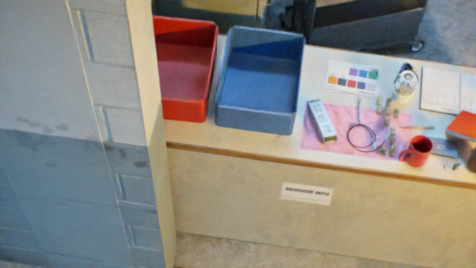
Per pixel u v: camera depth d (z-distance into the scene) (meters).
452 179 2.469
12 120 2.143
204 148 2.508
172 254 3.132
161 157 2.457
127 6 1.652
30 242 2.961
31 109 2.075
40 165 2.363
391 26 3.742
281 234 3.097
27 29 1.762
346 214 2.856
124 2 1.633
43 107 2.056
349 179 2.620
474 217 2.728
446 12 4.211
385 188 2.638
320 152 2.514
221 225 3.107
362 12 3.693
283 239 3.138
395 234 2.943
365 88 2.683
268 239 3.160
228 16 3.211
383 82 2.709
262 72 2.710
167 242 2.912
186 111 2.508
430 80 2.711
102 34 1.741
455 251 2.998
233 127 2.547
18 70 1.917
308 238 3.093
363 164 2.492
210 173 2.730
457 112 2.627
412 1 3.753
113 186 2.420
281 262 3.251
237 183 2.766
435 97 2.664
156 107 2.223
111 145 2.191
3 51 1.854
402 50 4.025
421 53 4.017
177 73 2.693
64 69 1.883
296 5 3.984
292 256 3.270
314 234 3.051
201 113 2.510
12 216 2.761
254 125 2.517
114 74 1.874
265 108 2.612
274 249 3.287
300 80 2.511
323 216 2.898
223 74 2.620
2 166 2.408
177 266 3.224
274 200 2.842
